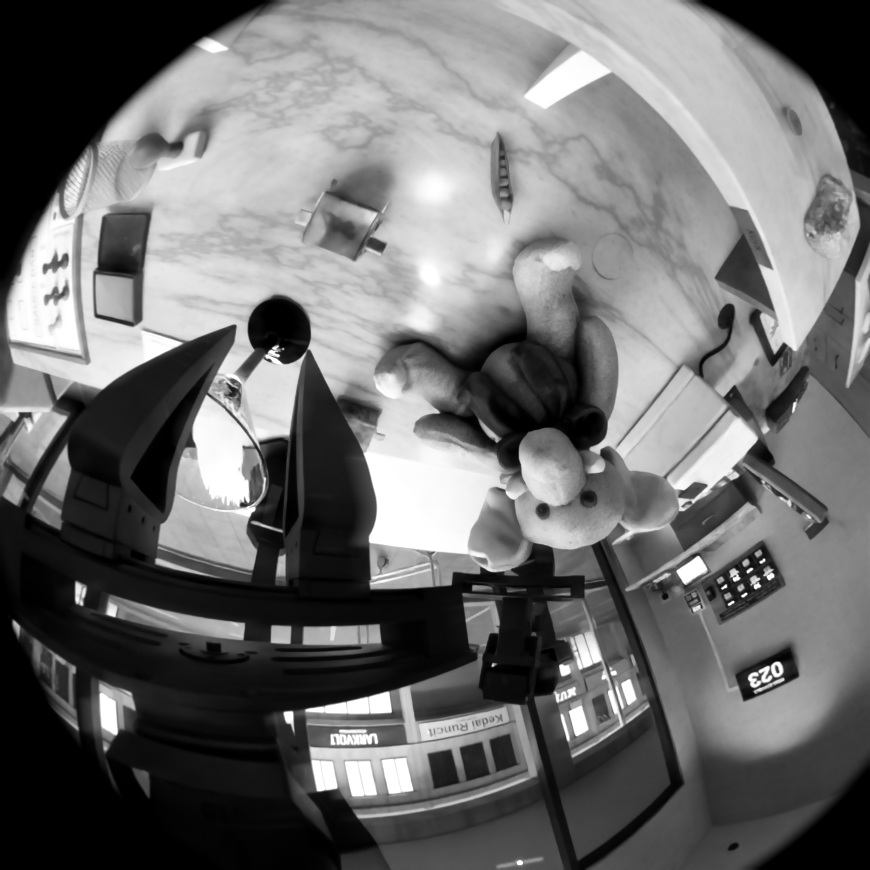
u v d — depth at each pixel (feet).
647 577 5.466
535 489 0.652
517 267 0.663
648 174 0.509
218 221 0.385
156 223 0.257
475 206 0.586
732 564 4.503
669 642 5.246
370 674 0.166
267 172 0.351
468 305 0.806
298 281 0.620
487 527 0.942
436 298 0.770
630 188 0.554
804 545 3.074
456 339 0.884
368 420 0.953
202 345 0.192
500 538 0.867
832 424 2.807
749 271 0.635
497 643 0.853
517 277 0.683
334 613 0.187
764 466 1.114
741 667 3.341
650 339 0.998
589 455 0.645
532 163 0.503
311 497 0.191
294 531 0.219
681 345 1.038
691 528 4.898
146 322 0.453
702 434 0.993
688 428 1.055
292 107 0.226
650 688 4.314
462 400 0.853
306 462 0.208
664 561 6.140
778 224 0.255
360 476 0.236
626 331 0.958
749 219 0.278
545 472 0.481
